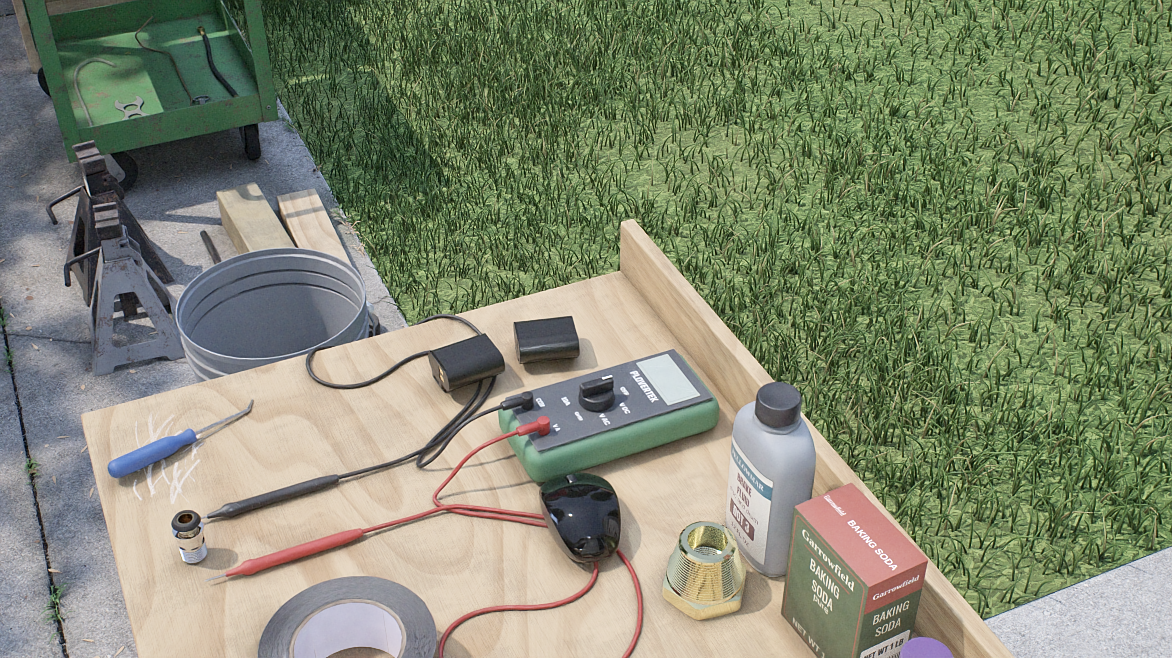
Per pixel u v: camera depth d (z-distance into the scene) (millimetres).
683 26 3810
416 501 1163
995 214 3036
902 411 2496
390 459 1204
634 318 1363
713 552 1083
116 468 1168
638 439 1190
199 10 3574
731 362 1231
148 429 1236
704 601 1052
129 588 1087
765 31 3780
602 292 1398
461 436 1227
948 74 3535
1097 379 2577
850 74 3594
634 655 1033
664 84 3511
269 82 3093
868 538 967
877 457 2442
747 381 1211
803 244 2984
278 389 1279
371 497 1167
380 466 1189
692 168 3221
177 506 1159
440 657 1028
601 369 1300
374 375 1295
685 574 1051
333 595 1014
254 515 1150
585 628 1054
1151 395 2555
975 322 2705
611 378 1195
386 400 1266
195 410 1256
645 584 1089
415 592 1083
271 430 1234
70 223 3059
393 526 1140
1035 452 2440
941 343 2721
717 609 1057
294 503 1161
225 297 2330
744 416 1045
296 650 985
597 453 1178
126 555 1115
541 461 1158
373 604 1008
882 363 2647
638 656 1033
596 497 1109
